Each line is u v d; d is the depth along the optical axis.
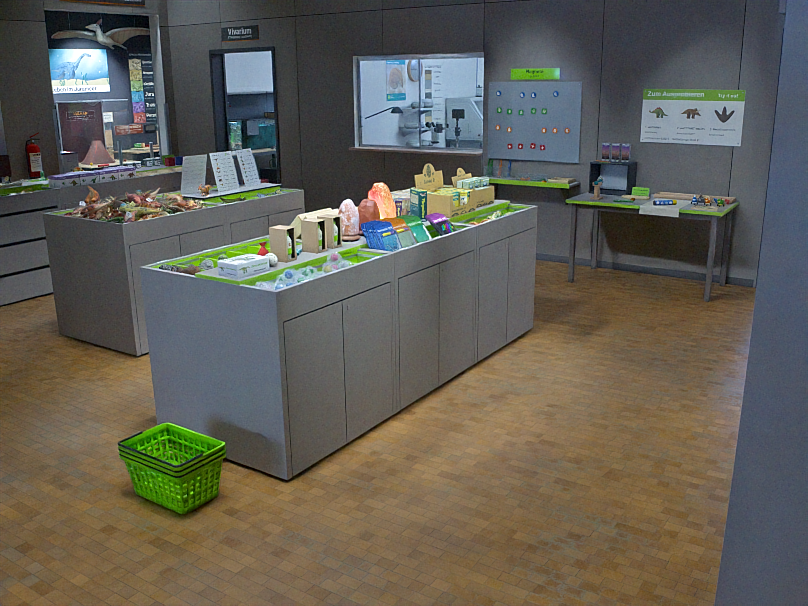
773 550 1.606
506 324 5.195
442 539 3.064
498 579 2.810
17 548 3.006
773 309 1.493
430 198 4.833
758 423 1.561
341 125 8.687
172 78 10.004
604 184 7.127
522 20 7.227
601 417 4.146
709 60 6.408
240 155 6.191
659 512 3.226
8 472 3.606
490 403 4.346
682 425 4.033
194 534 3.109
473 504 3.315
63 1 8.566
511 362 4.968
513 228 5.070
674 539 3.032
